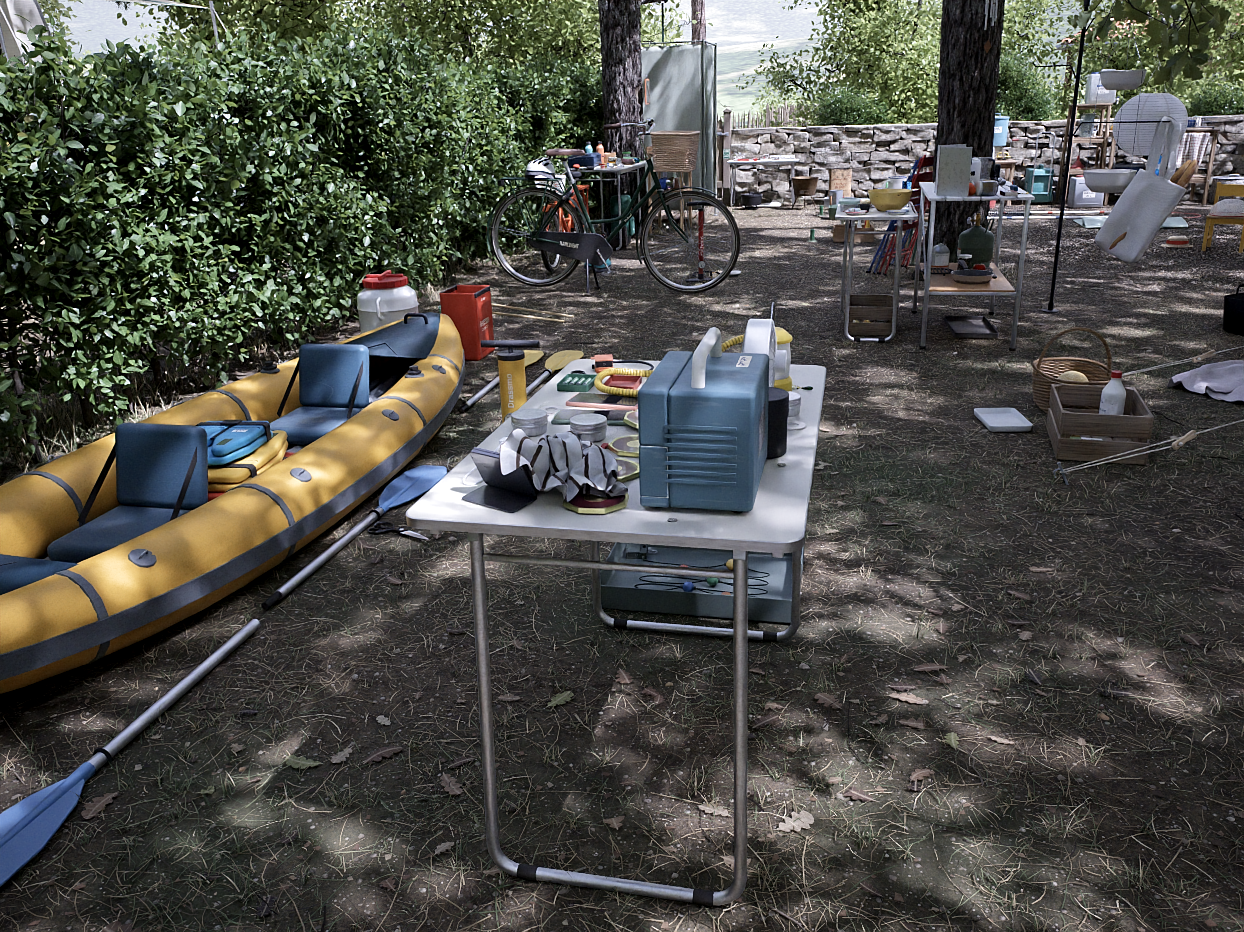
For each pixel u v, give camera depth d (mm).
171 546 2570
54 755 2164
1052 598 2699
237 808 1981
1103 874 1750
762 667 2412
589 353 5492
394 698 2333
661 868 1791
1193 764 2026
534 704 2286
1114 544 3005
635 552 2979
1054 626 2558
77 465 3192
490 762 1706
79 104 4167
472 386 4913
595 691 2335
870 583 2811
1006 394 4518
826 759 2071
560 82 9909
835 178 12416
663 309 6577
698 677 2379
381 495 3500
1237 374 4667
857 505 3343
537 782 2029
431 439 4146
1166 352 5145
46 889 1790
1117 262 7845
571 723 2202
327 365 4078
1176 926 1637
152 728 2244
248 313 4940
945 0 6740
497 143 8281
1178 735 2093
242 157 4709
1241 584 2744
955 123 6843
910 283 7234
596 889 1749
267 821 1942
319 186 5799
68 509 3063
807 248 9040
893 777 2003
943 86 6881
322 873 1805
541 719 2234
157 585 2483
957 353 5258
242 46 5173
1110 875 1747
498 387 4880
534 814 1933
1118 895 1699
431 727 2219
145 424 3090
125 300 4080
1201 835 1825
